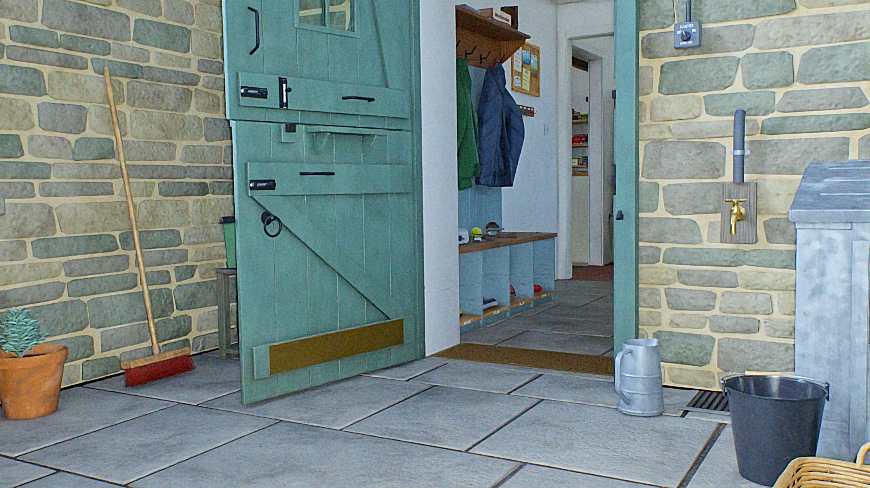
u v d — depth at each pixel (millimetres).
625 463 2203
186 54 3692
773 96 2787
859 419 2153
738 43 2829
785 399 1963
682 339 2995
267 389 2880
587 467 2176
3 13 2923
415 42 3459
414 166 3484
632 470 2149
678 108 2942
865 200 2185
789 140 2772
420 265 3534
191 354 3753
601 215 7491
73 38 3169
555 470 2159
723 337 2928
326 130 2939
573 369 3302
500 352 3659
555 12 6328
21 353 2811
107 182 3328
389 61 3289
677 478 2088
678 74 2941
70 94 3162
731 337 2914
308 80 2978
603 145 7446
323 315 3074
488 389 3020
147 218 3499
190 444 2431
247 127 2777
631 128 2969
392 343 3345
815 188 2365
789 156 2775
